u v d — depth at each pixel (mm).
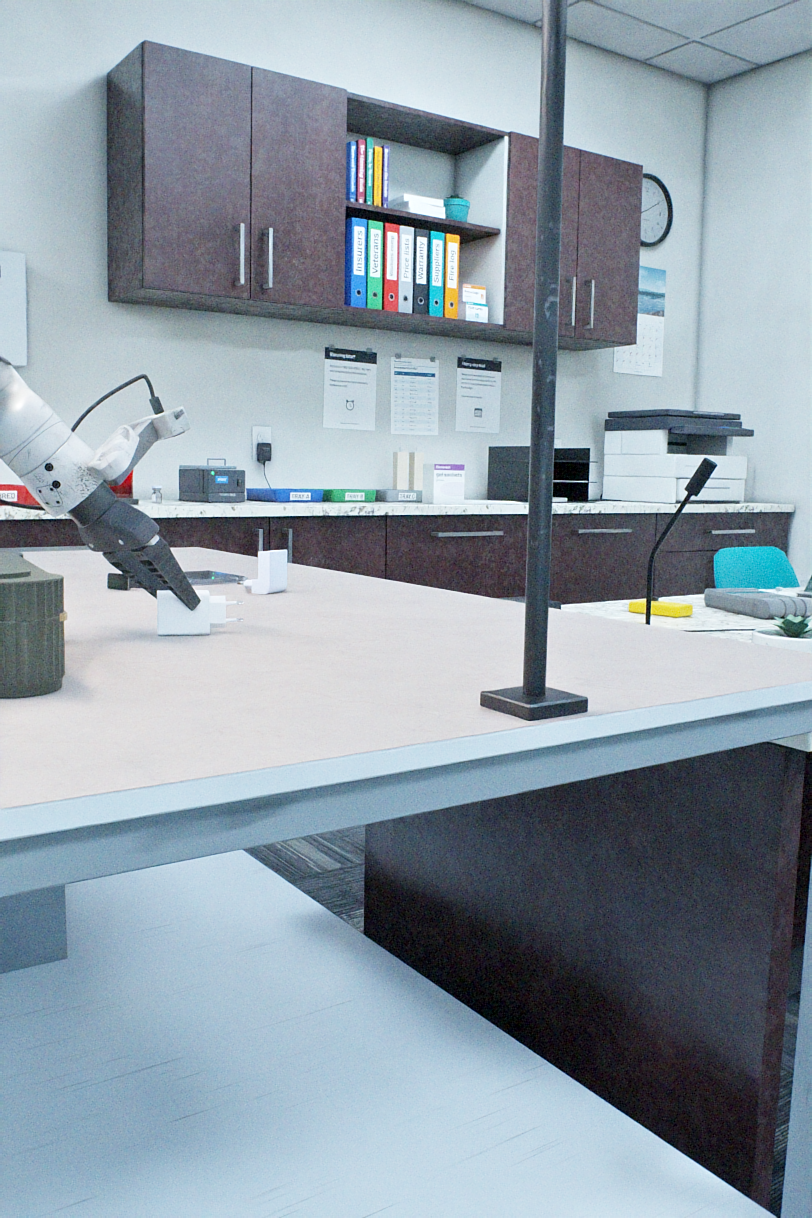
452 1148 1218
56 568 1844
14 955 1623
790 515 4386
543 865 1559
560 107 747
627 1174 1175
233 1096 1313
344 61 3587
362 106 3357
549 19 739
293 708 797
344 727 741
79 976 1616
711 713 868
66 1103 1287
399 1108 1295
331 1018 1510
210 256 3059
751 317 4488
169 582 1089
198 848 628
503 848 1635
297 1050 1423
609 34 4077
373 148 3421
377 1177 1164
